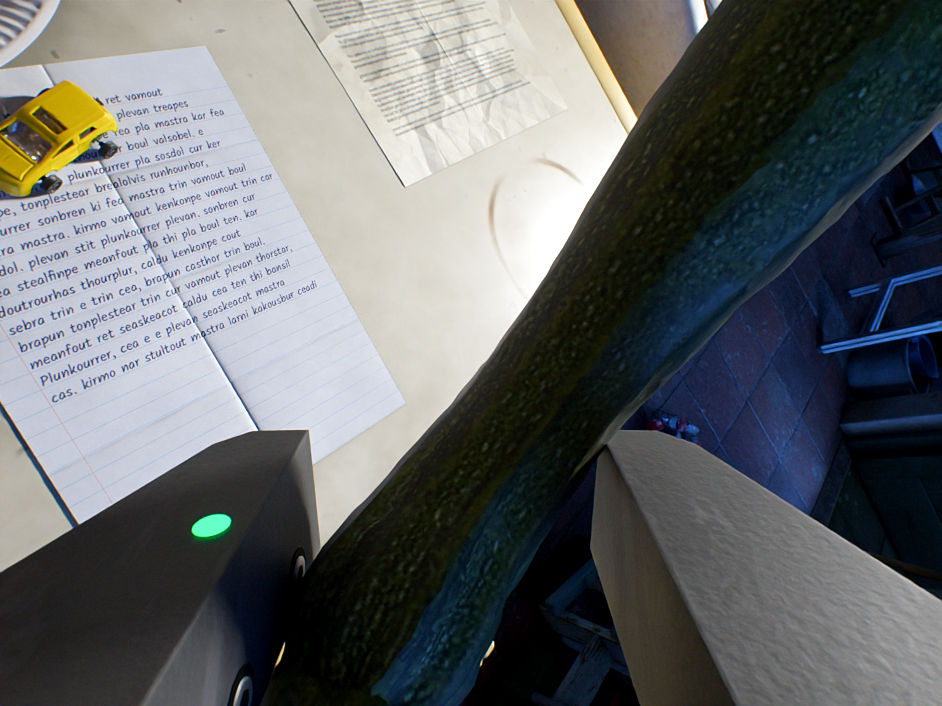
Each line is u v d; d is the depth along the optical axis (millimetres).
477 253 405
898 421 2482
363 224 356
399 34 408
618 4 602
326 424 312
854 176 78
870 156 77
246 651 71
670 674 64
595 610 1567
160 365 272
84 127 256
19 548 229
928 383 2742
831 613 58
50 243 258
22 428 237
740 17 80
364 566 82
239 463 88
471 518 83
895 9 71
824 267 2969
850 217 3342
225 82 323
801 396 2513
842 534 2449
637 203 82
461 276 392
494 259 413
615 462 88
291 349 311
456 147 415
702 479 83
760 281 85
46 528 235
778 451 2300
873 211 3595
